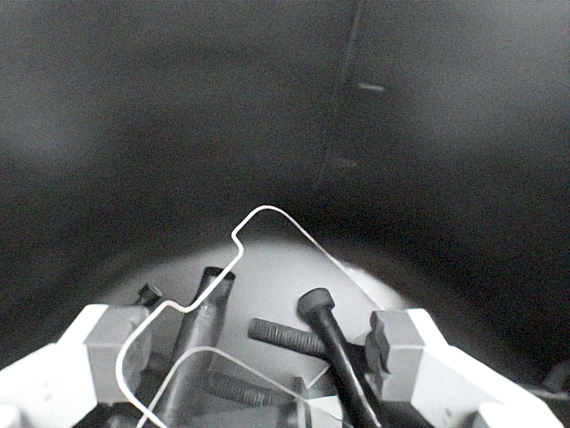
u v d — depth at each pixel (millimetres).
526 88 72
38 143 79
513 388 77
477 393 78
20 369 74
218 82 79
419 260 147
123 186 104
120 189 104
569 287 110
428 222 126
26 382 72
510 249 115
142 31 65
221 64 75
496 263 124
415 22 66
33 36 60
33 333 130
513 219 104
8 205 89
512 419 69
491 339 145
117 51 67
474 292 142
